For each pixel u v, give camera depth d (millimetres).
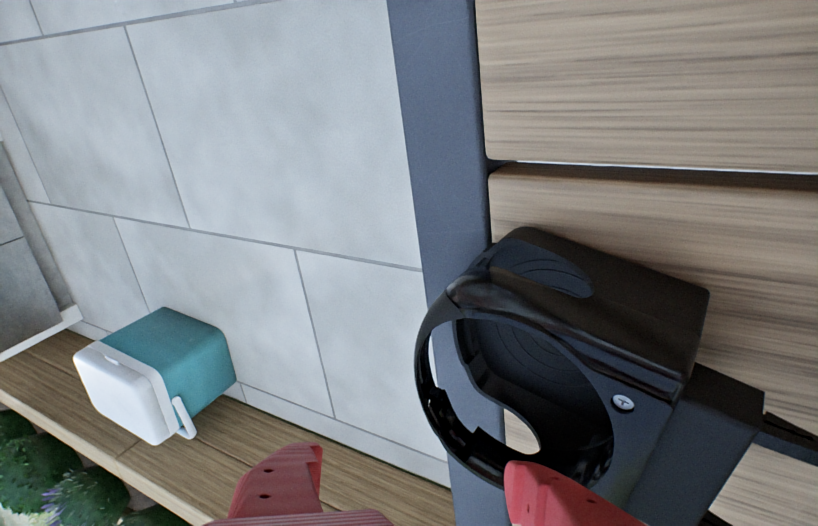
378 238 1283
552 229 198
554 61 173
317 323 1556
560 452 199
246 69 1285
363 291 1391
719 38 147
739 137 154
